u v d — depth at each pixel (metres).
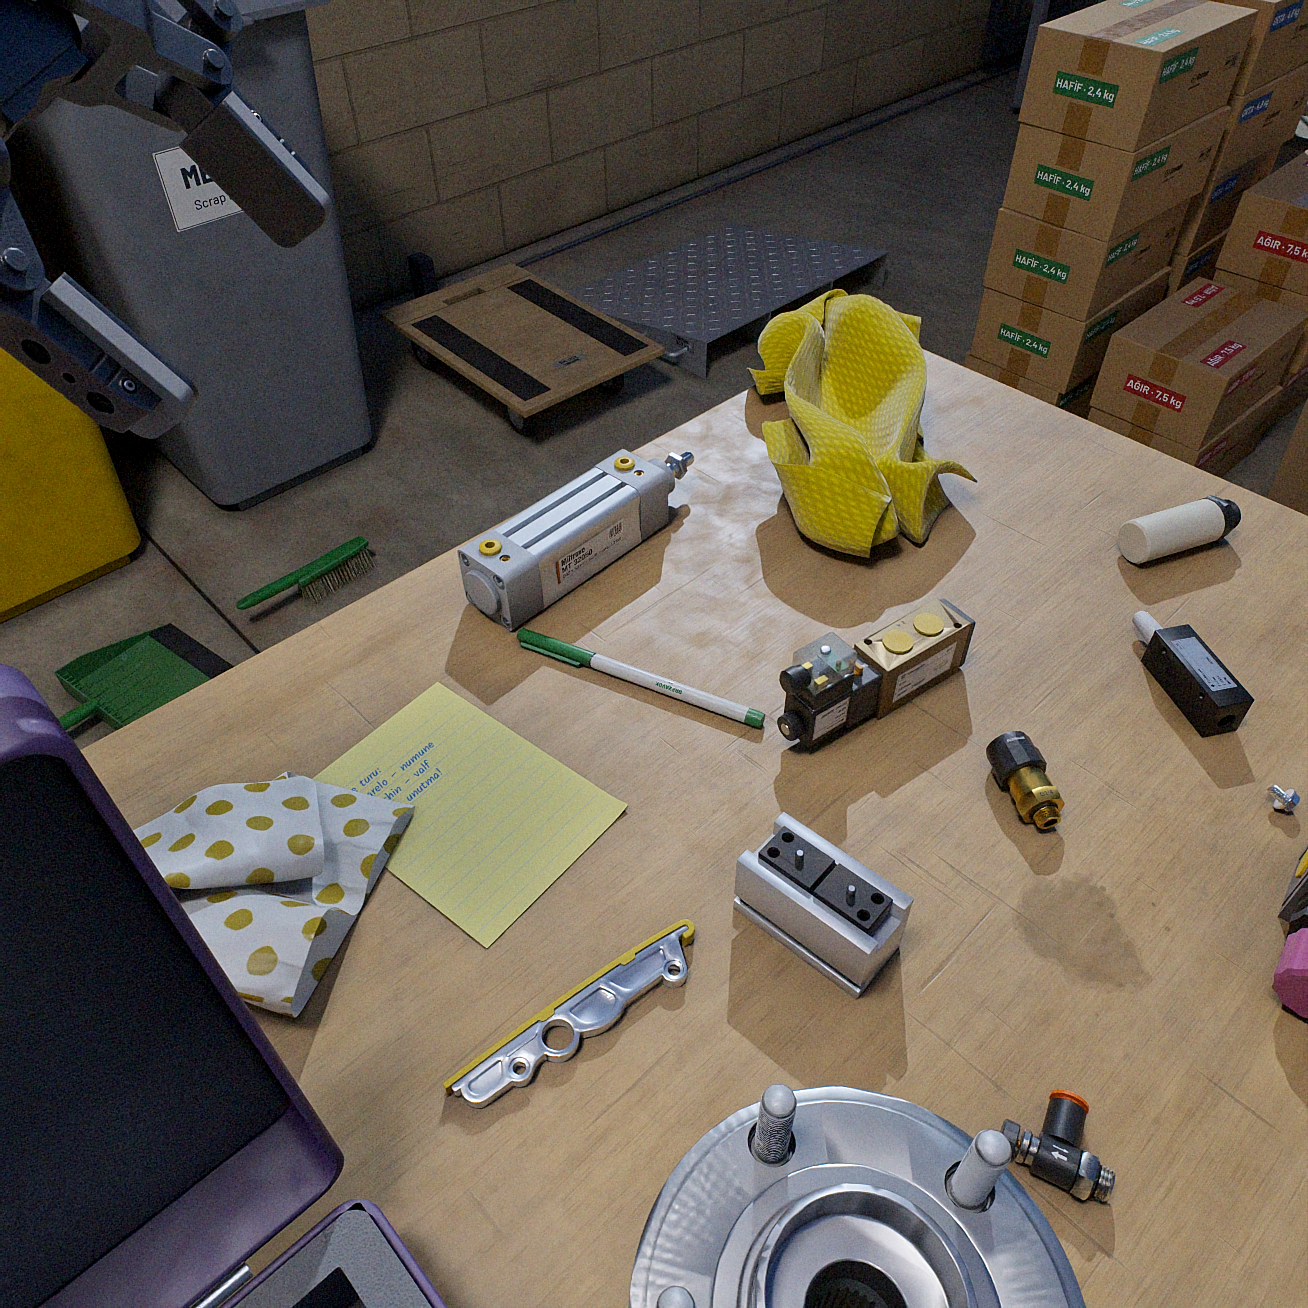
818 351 0.797
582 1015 0.461
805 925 0.463
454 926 0.499
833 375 0.818
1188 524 0.665
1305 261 2.078
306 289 1.988
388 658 0.629
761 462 0.767
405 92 2.591
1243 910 0.498
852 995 0.469
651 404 2.457
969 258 2.978
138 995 0.326
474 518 2.157
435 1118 0.435
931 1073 0.445
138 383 0.239
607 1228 0.405
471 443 2.354
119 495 1.969
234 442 2.065
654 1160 0.422
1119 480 0.744
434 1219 0.408
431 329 2.433
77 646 1.907
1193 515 0.668
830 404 0.804
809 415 0.702
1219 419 1.996
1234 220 2.134
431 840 0.534
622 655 0.627
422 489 2.232
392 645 0.637
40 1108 0.318
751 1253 0.335
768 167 3.481
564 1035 0.460
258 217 0.297
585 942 0.492
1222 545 0.691
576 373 2.285
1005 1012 0.464
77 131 1.580
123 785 0.563
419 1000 0.473
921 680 0.590
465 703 0.600
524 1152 0.425
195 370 1.924
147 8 0.254
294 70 1.748
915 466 0.671
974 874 0.515
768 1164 0.358
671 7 3.009
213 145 0.282
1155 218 2.038
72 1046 0.317
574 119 2.978
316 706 0.602
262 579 2.031
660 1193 0.348
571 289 2.883
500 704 0.601
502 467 2.285
